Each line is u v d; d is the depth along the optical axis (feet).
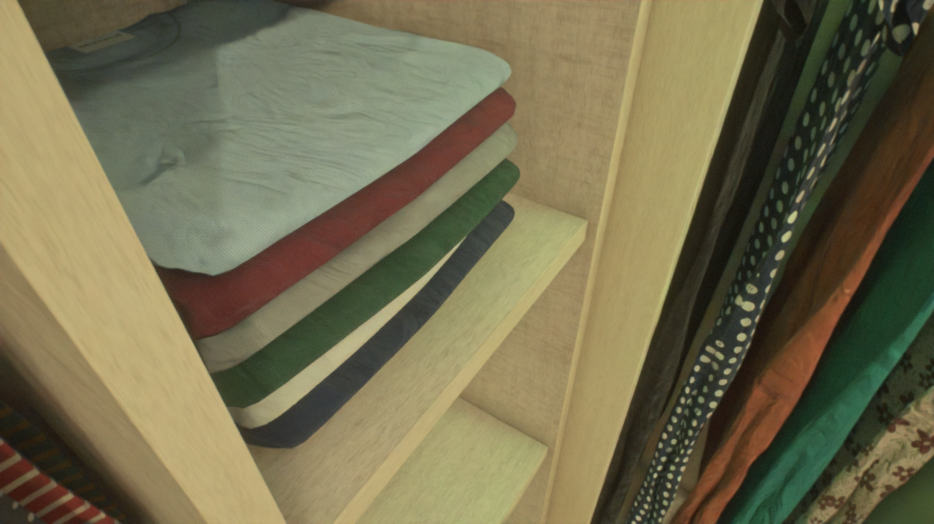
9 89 0.249
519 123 1.216
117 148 0.806
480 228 1.152
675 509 4.683
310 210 0.692
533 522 2.329
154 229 0.640
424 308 0.994
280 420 0.805
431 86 0.950
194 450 0.435
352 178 0.745
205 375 0.415
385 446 0.832
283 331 0.723
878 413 1.874
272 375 0.725
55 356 0.428
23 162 0.265
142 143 0.823
